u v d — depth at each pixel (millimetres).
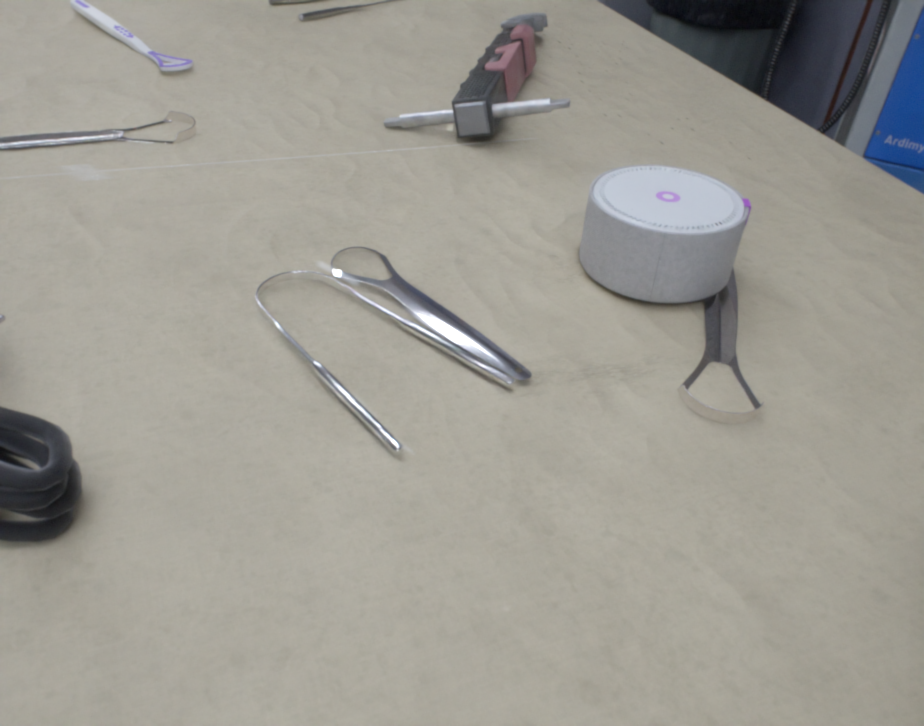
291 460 364
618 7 2967
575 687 292
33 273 458
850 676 304
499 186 589
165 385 396
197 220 518
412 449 376
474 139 649
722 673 301
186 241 497
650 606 321
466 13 904
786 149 681
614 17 938
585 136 670
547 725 280
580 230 549
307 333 437
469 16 897
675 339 460
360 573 321
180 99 661
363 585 317
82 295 446
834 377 445
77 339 417
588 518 353
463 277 492
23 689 275
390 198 562
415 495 354
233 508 341
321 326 443
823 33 2601
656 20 2613
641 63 822
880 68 1582
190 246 493
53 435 321
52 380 392
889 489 382
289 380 406
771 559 344
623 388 423
